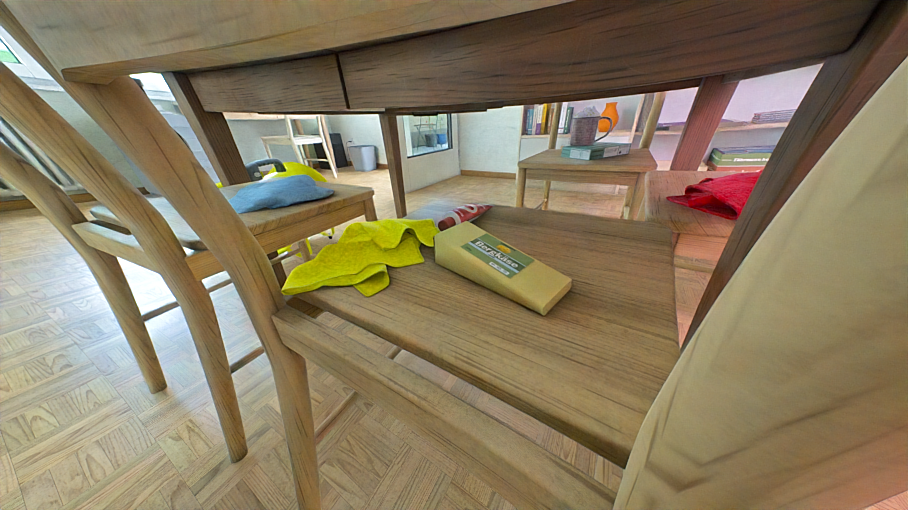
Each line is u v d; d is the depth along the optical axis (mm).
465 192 2416
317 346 266
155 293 1160
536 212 506
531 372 198
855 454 62
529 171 1017
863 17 228
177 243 433
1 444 684
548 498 160
